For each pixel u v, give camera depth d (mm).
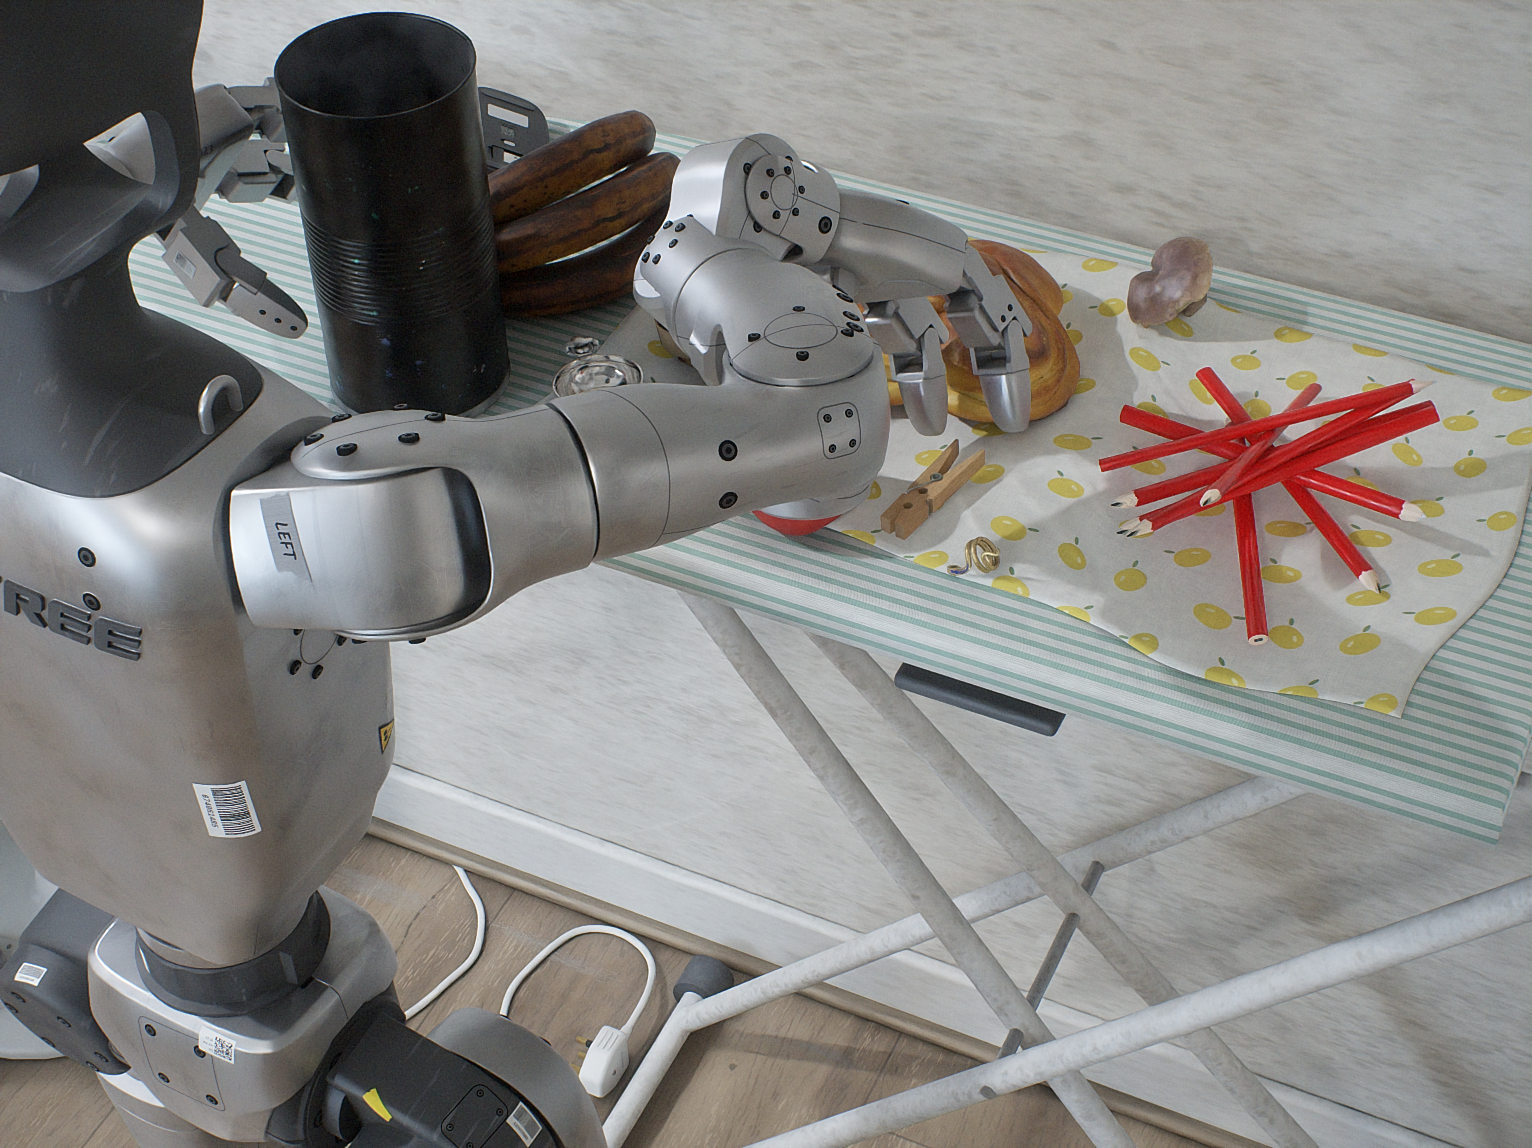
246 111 1267
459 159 1217
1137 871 1856
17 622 962
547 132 1499
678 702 1972
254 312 1258
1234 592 1208
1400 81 1336
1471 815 1107
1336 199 1401
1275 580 1214
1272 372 1335
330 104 1268
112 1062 1289
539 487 917
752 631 1875
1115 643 1184
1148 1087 2000
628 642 1951
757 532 1248
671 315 1082
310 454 909
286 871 1039
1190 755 1749
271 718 977
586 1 1551
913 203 1463
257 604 920
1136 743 1766
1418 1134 1903
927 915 1543
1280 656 1174
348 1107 1208
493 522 912
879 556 1233
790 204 1119
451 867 2230
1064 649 1182
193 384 932
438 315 1264
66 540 915
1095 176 1465
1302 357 1345
